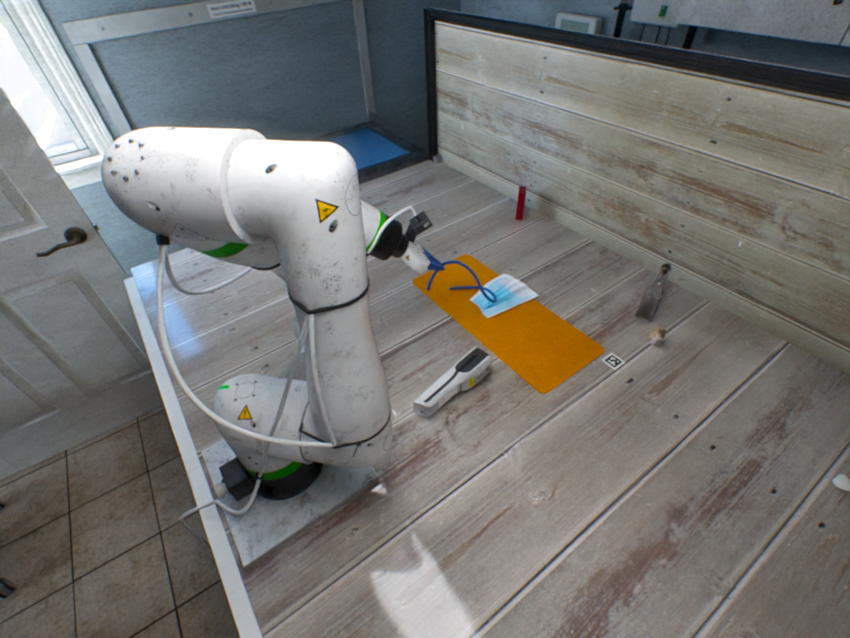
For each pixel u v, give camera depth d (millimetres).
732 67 887
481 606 703
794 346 1050
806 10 1039
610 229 1341
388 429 689
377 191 1752
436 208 1626
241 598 735
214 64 1896
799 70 821
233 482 791
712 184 1043
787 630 657
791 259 977
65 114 1757
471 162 1748
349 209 454
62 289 1602
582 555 748
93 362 1825
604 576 723
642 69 1059
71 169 1797
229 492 808
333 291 493
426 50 1631
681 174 1093
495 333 1138
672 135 1069
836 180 854
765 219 984
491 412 967
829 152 844
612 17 1711
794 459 848
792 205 931
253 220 451
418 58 2394
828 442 869
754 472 834
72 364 1781
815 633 652
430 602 711
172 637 1448
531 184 1531
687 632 663
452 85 1640
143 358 1953
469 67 1528
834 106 810
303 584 742
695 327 1114
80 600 1545
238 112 2054
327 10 2018
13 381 1696
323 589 734
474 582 728
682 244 1172
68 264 1566
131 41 1704
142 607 1517
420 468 881
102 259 1618
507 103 1458
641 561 736
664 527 773
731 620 670
